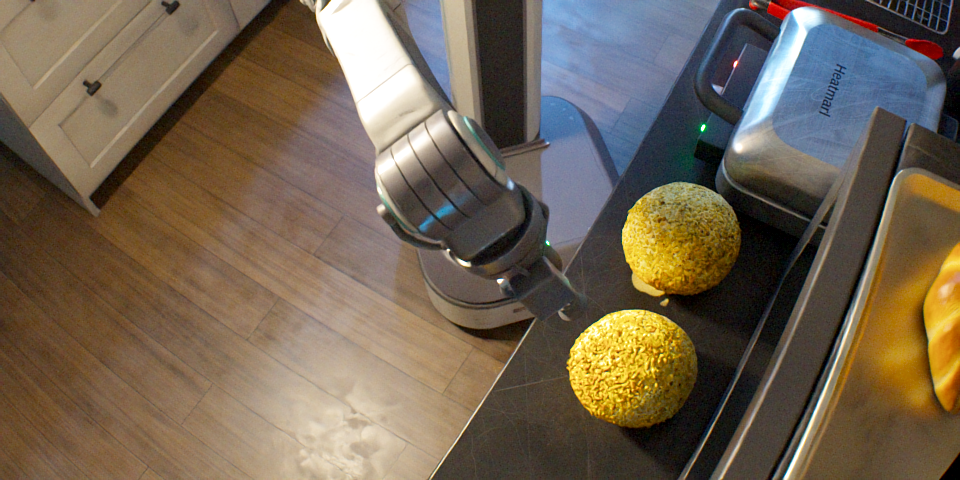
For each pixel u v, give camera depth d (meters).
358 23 0.633
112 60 1.782
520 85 1.507
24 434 1.606
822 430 0.418
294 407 1.644
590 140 1.678
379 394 1.651
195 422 1.630
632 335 0.676
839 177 0.613
